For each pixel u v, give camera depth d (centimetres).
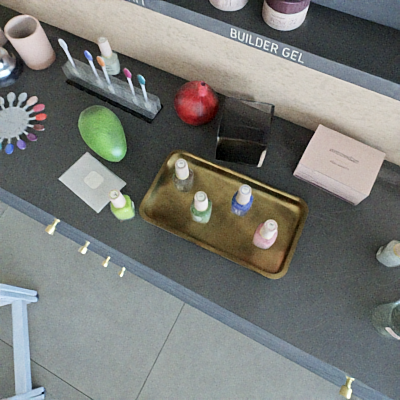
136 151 58.9
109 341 126.3
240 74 56.8
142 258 51.7
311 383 119.5
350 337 46.9
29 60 63.9
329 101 52.5
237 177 54.8
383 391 44.3
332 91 50.5
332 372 62.5
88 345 125.9
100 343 126.1
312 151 52.9
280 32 36.8
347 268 50.5
